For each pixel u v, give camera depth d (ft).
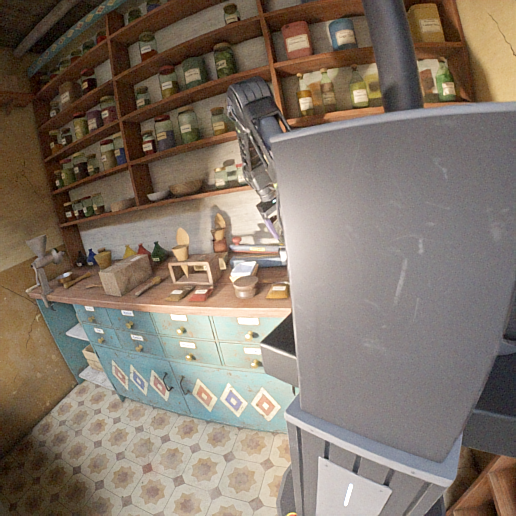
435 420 0.561
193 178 4.500
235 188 3.757
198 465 3.330
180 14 3.378
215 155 4.231
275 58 3.272
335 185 0.598
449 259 0.457
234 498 2.739
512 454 0.537
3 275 4.049
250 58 3.498
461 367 0.482
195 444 3.732
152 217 5.069
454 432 0.520
